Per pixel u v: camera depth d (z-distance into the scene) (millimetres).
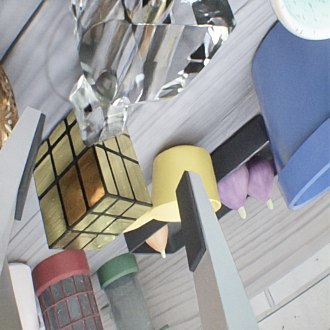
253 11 224
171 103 265
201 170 292
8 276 244
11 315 220
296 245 465
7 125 135
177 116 285
